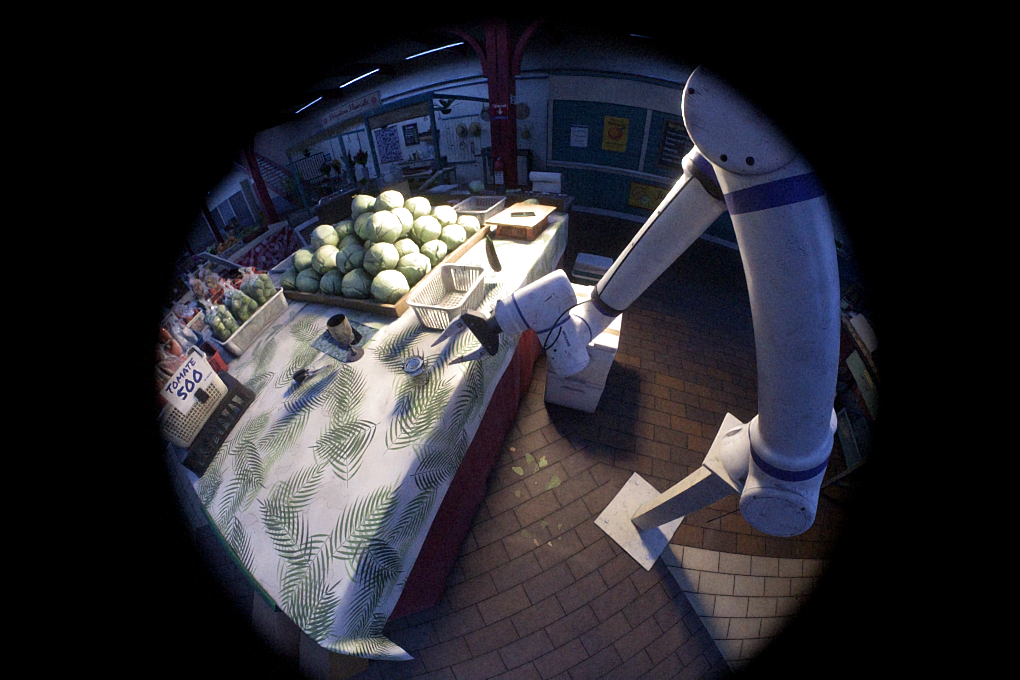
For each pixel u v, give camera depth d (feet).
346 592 1.373
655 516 3.448
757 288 0.804
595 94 9.200
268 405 2.374
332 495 1.806
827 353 0.660
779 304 0.728
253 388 2.540
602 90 8.916
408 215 3.712
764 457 1.074
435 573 3.026
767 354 0.892
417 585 2.585
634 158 11.309
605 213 14.322
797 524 0.957
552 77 9.031
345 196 5.554
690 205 1.126
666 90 7.755
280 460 1.966
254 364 2.822
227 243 7.283
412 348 2.860
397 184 5.816
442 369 2.647
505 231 4.726
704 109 0.491
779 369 0.849
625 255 1.664
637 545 3.855
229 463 1.882
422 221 3.891
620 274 1.749
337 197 5.375
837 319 0.602
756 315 0.885
